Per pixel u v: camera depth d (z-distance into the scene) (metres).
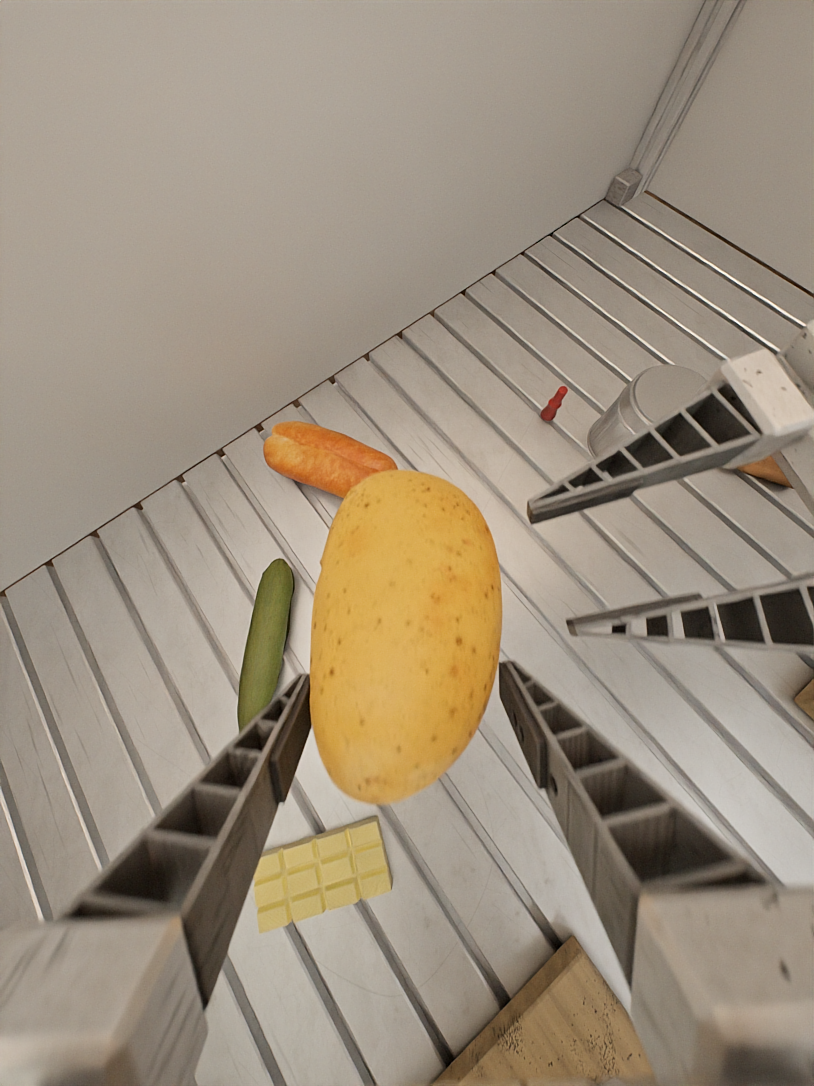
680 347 0.410
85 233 0.203
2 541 0.319
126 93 0.175
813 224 0.391
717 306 0.425
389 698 0.077
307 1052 0.249
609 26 0.304
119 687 0.328
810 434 0.088
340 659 0.085
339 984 0.259
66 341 0.236
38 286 0.208
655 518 0.356
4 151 0.166
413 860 0.283
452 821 0.285
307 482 0.347
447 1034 0.248
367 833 0.278
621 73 0.348
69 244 0.202
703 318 0.420
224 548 0.376
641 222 0.477
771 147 0.382
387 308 0.394
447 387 0.409
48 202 0.186
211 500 0.381
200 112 0.195
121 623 0.346
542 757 0.074
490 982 0.261
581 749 0.075
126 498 0.370
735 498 0.353
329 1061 0.247
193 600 0.361
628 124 0.409
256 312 0.303
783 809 0.276
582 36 0.296
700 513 0.350
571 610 0.329
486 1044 0.237
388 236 0.326
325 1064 0.246
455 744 0.082
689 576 0.333
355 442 0.341
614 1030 0.232
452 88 0.264
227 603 0.347
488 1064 0.230
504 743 0.299
